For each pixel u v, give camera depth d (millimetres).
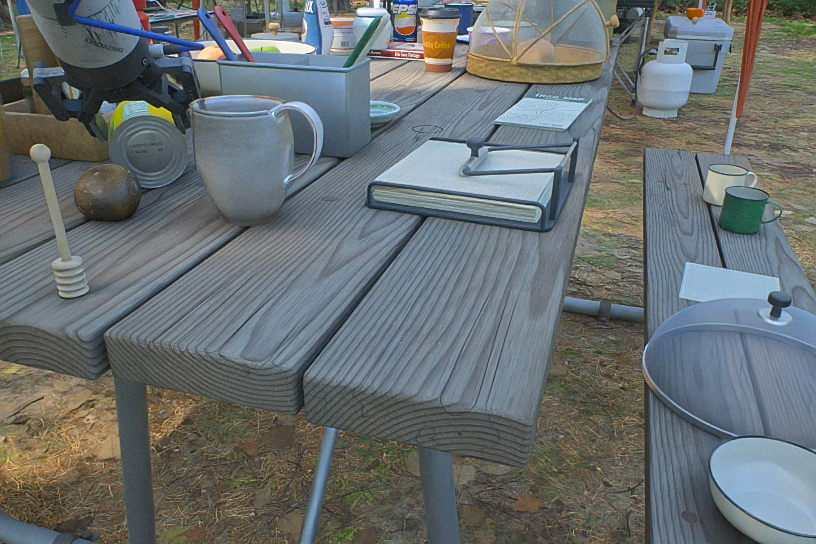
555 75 1260
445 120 999
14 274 522
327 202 677
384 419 403
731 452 758
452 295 502
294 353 428
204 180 596
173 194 691
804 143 3826
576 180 753
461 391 395
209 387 439
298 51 1197
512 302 494
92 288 503
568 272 572
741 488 753
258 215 611
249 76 801
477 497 1341
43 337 456
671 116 4370
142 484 1031
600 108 1089
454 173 685
